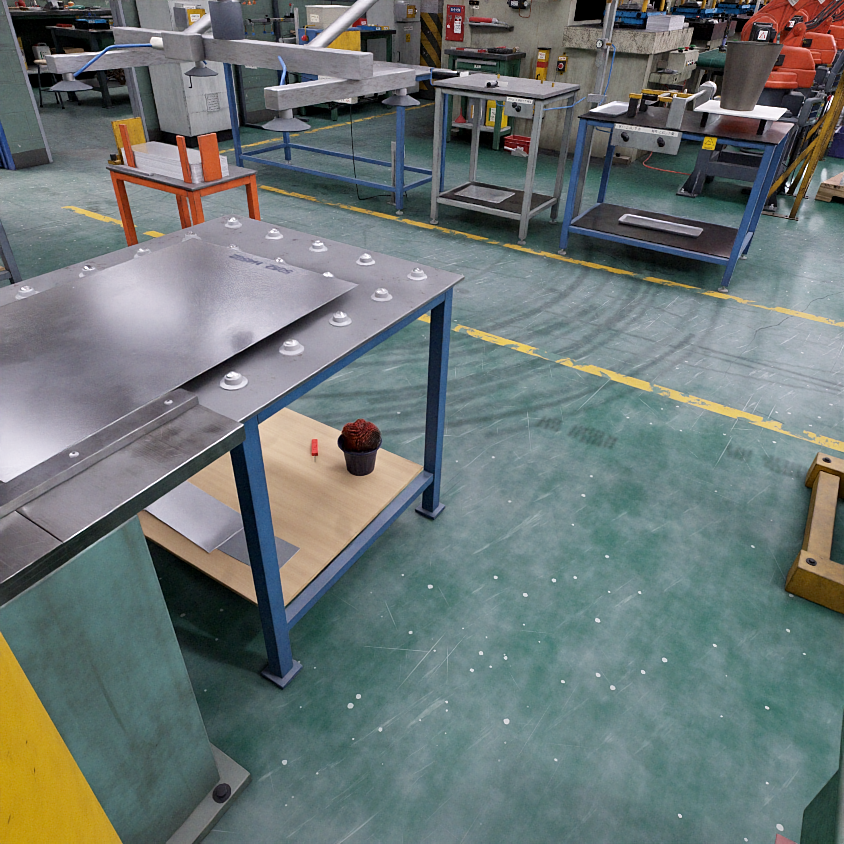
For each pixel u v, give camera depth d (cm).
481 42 617.0
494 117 618.2
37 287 139.9
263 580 128.0
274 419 203.9
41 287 140.0
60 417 96.0
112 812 100.9
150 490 84.8
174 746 109.3
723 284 347.0
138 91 565.0
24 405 98.2
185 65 546.2
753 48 307.0
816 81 634.0
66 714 85.4
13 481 81.8
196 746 115.2
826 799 104.6
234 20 118.2
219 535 160.8
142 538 86.5
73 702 85.7
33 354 111.0
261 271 145.3
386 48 751.4
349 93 111.4
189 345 115.7
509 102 360.9
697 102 366.0
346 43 440.9
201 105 572.6
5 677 16.2
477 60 583.5
